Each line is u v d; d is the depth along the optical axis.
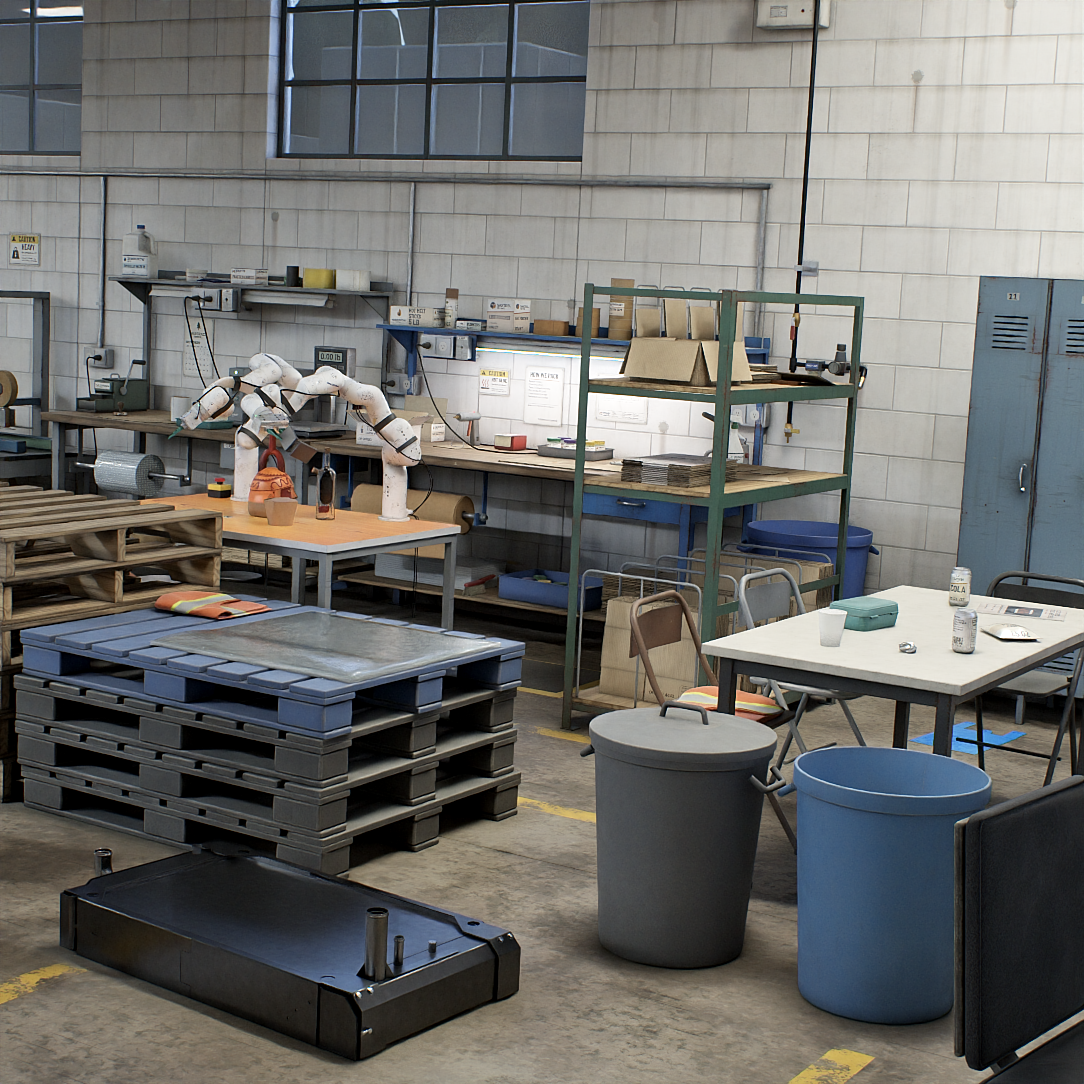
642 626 5.757
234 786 5.838
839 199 8.570
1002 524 7.817
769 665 5.279
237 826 5.507
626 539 9.327
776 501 8.876
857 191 8.521
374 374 10.055
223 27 10.383
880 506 8.603
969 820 3.112
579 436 7.245
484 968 4.532
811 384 7.669
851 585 8.302
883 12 8.379
